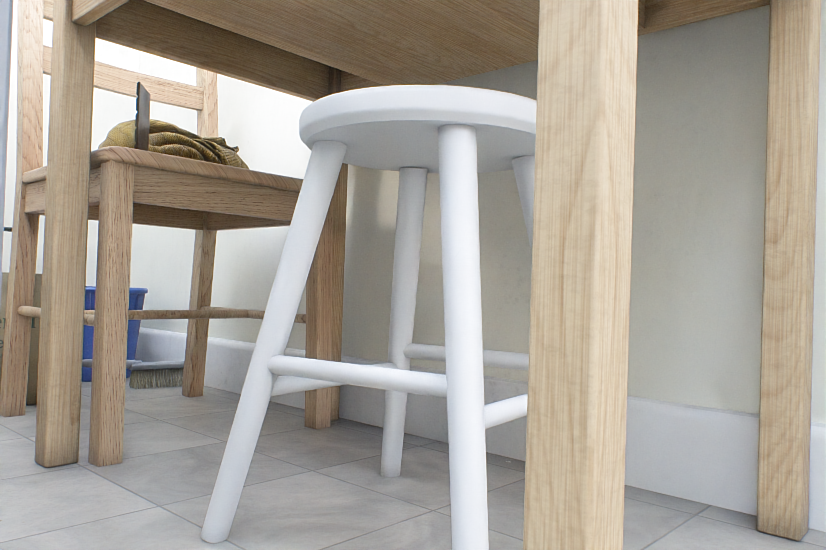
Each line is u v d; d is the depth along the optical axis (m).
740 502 0.829
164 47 1.045
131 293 1.718
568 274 0.381
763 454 0.756
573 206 0.380
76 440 0.942
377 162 0.809
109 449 0.940
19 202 1.216
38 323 1.364
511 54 0.973
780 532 0.741
